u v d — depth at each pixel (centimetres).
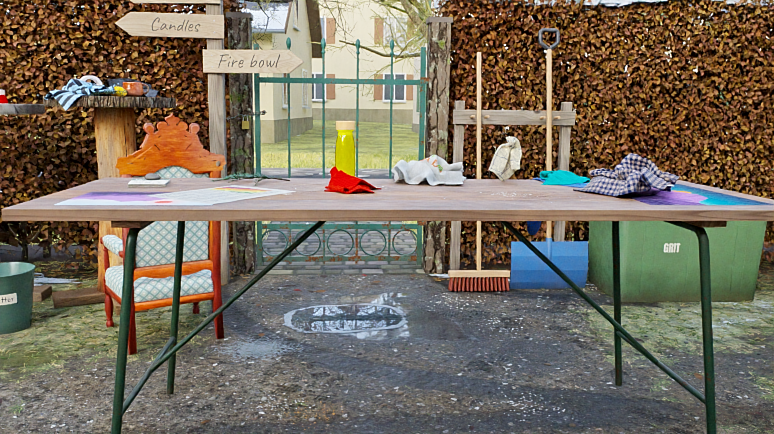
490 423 211.6
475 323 310.7
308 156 1345.7
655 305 343.5
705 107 409.8
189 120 389.5
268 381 241.9
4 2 399.0
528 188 203.7
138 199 168.0
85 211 152.0
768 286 382.2
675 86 416.0
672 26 399.6
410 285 376.3
